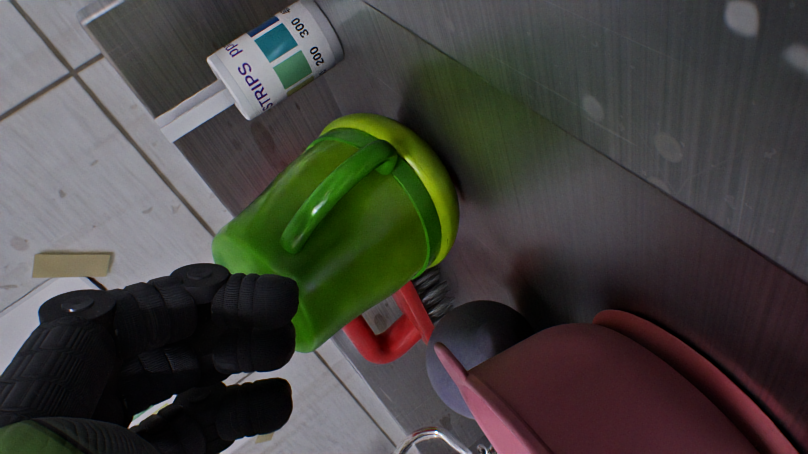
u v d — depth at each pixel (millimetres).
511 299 312
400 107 274
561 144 164
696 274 146
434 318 475
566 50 104
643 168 106
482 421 239
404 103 265
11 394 98
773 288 124
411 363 634
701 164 92
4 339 390
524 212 219
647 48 87
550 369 173
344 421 668
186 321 139
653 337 179
